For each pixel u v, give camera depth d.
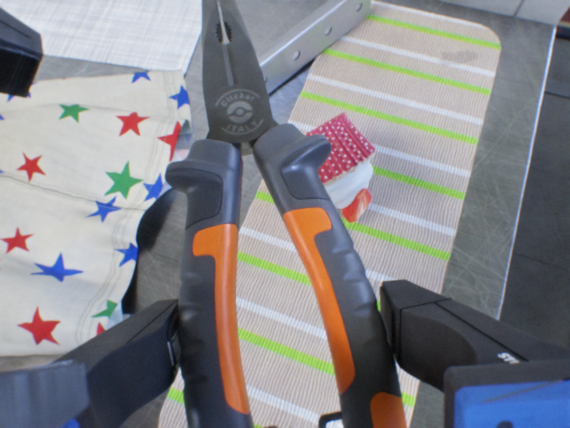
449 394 0.080
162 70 0.407
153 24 0.431
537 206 1.268
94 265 0.333
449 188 0.344
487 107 0.376
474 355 0.101
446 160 0.354
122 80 0.405
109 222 0.332
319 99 0.384
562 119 1.377
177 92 0.397
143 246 0.342
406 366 0.130
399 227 0.334
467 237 0.332
